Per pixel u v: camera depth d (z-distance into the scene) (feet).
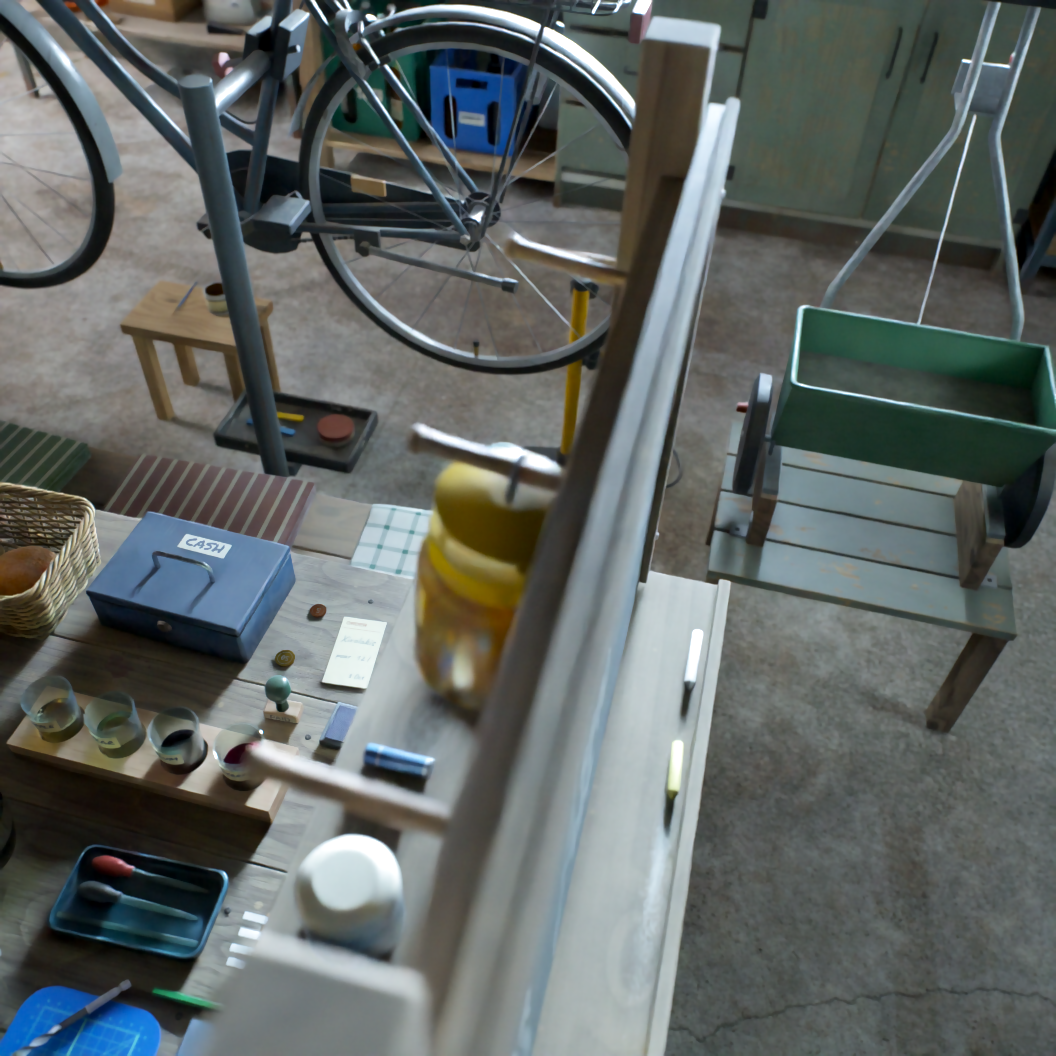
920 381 5.678
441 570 1.703
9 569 3.726
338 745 3.463
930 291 10.115
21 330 9.131
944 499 6.441
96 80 12.783
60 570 3.669
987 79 5.350
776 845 5.948
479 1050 0.859
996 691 6.769
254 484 5.640
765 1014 5.290
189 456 8.067
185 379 8.624
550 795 1.012
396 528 5.572
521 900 0.939
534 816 1.008
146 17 11.707
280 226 5.565
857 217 10.160
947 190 9.737
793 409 5.495
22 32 5.649
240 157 6.173
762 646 6.959
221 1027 0.712
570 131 10.258
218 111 4.869
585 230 10.688
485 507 1.656
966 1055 5.187
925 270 10.383
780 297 9.943
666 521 7.757
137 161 11.371
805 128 9.649
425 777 2.257
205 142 4.852
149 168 11.270
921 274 10.328
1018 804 6.191
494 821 1.126
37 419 8.307
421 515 5.639
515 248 2.042
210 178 4.987
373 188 5.887
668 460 2.853
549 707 1.098
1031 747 6.476
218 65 5.375
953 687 6.186
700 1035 5.207
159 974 2.949
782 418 5.623
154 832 3.251
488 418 8.521
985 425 5.165
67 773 3.384
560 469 1.763
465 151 10.988
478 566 1.675
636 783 2.782
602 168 10.459
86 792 3.339
